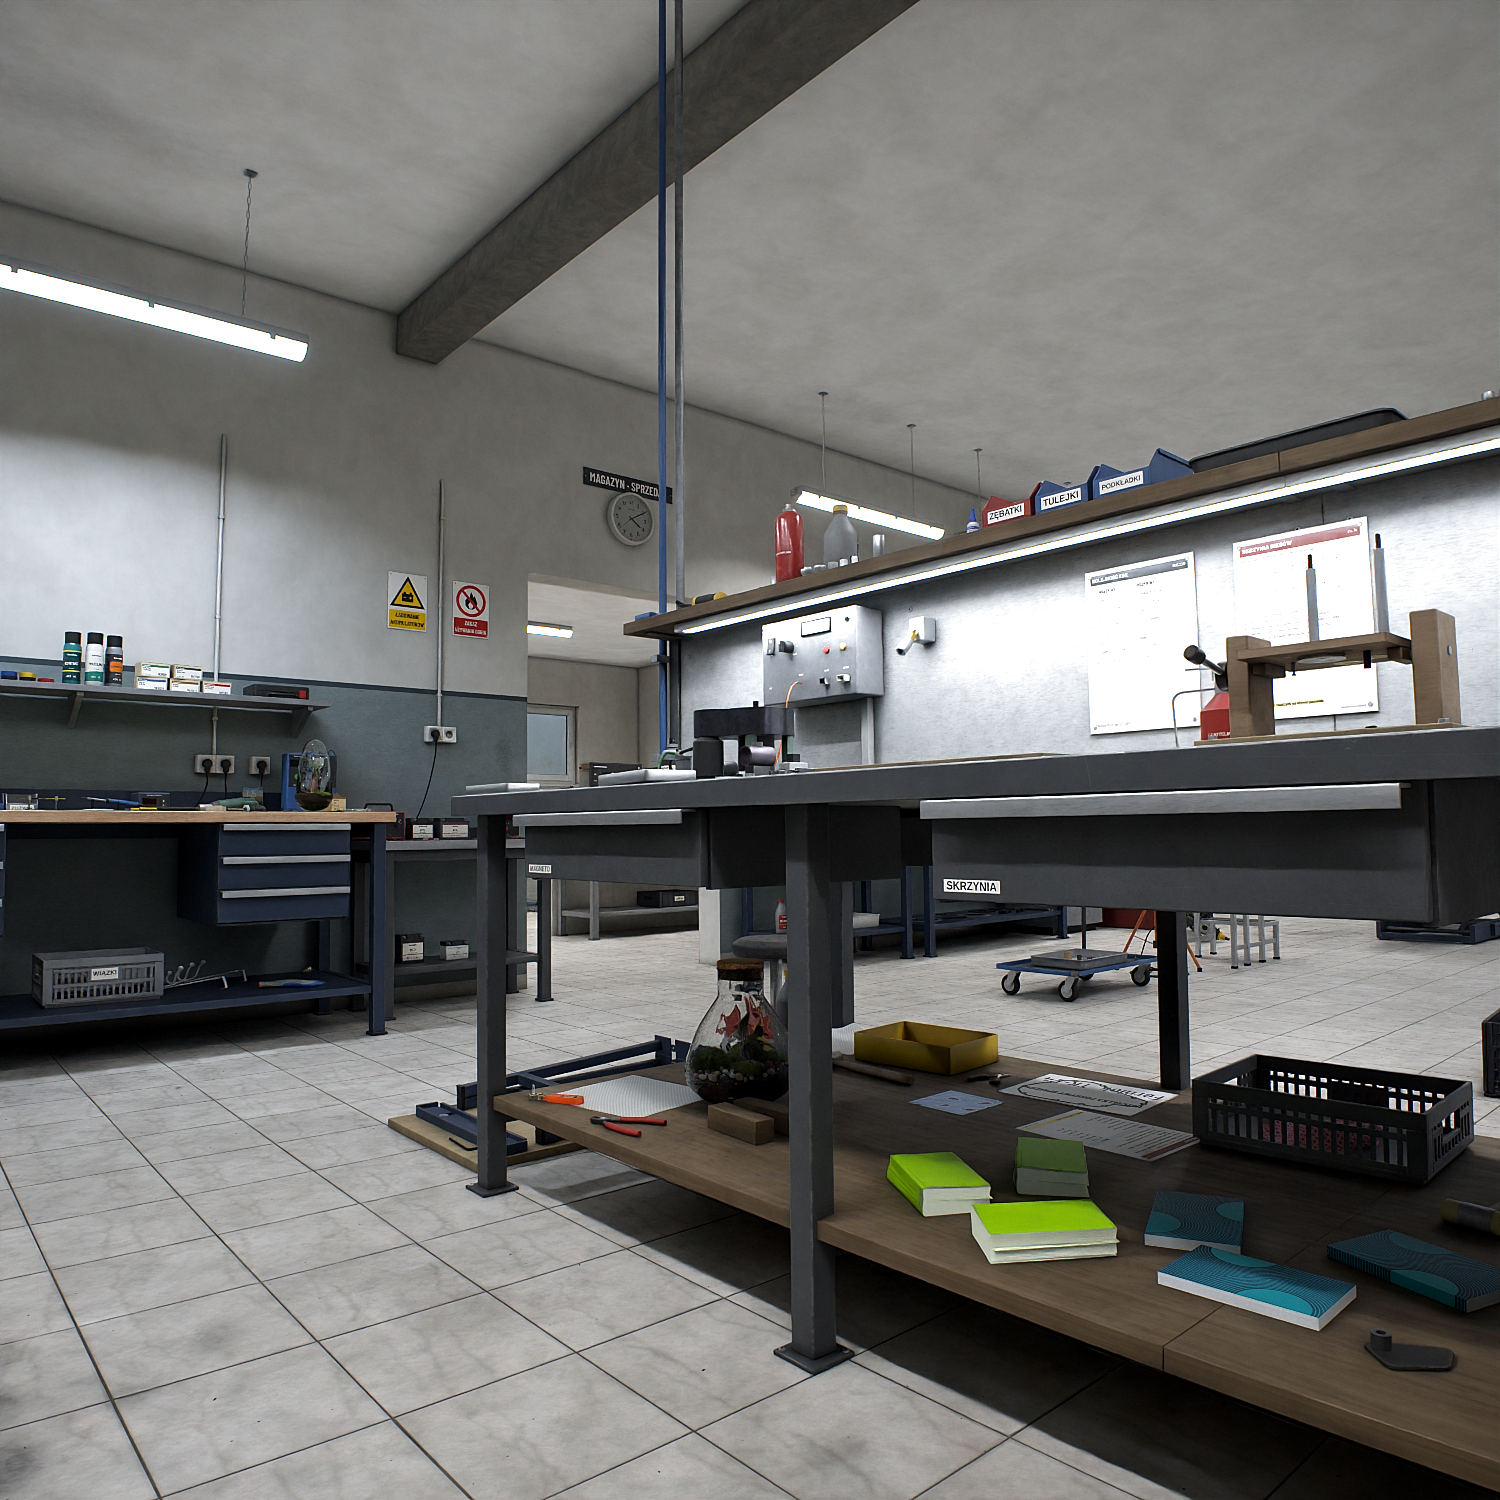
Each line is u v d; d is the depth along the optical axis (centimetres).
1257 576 172.1
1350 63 351.4
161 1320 173.8
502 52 347.2
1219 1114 203.9
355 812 425.8
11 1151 266.7
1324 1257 142.4
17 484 418.4
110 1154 265.9
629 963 658.2
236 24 329.5
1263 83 362.9
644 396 629.5
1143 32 339.5
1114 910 843.7
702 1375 157.4
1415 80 358.6
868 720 232.6
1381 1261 136.6
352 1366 159.7
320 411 502.1
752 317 539.3
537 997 516.2
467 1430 142.3
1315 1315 122.1
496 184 421.8
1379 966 586.9
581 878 208.9
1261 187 425.4
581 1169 256.6
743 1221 221.3
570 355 580.1
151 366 453.8
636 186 392.3
